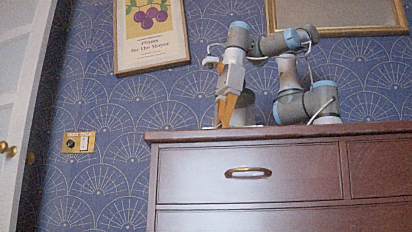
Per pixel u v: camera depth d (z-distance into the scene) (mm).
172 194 1085
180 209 1065
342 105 1644
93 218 1618
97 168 1700
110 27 1974
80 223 1618
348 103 1643
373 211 987
